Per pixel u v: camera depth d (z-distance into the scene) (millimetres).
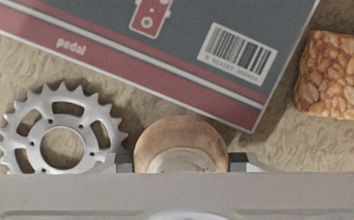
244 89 236
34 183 244
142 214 197
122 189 237
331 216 219
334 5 283
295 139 311
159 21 224
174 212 192
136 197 231
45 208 223
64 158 311
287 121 307
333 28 287
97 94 294
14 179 248
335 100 288
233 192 233
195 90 236
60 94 293
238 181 242
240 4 222
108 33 225
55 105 299
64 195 233
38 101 294
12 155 305
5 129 299
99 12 222
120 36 226
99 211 222
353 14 285
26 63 290
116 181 244
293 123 307
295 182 241
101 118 299
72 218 192
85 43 227
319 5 283
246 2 222
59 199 230
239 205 223
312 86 285
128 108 301
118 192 235
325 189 234
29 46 287
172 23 225
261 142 311
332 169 319
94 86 296
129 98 299
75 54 228
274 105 303
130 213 222
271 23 225
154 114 303
